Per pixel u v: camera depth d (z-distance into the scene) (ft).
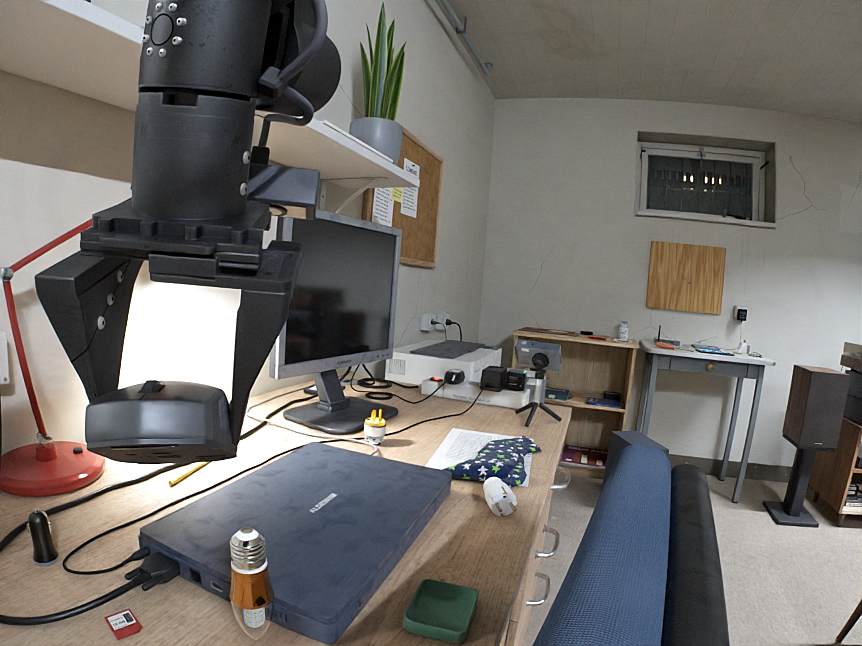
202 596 1.137
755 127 7.550
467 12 6.035
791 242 7.476
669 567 0.699
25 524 1.200
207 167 0.583
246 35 0.546
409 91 5.419
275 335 0.613
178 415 0.505
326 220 2.802
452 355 4.762
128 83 1.739
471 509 1.915
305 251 2.672
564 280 9.108
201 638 0.970
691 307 8.212
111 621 0.927
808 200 7.285
